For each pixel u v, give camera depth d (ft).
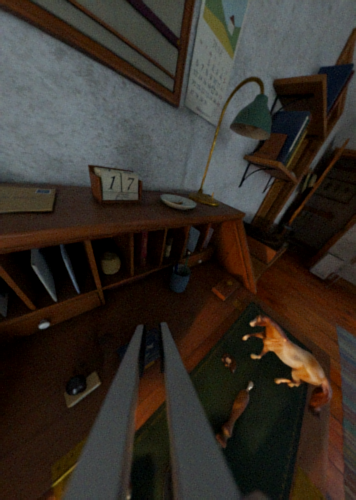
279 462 0.697
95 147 1.018
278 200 6.056
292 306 5.449
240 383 0.980
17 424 0.600
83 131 0.922
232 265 2.010
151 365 0.948
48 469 0.529
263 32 1.254
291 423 0.847
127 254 1.165
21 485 0.482
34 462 0.533
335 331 4.864
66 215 0.630
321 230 11.101
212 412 0.818
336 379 3.419
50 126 0.811
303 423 0.860
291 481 0.647
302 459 0.722
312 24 1.541
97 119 0.931
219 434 0.713
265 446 0.740
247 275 1.859
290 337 1.414
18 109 0.697
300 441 0.784
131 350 0.215
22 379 0.725
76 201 0.784
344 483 1.978
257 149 2.393
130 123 1.066
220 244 2.073
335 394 3.112
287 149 2.033
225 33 1.059
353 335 4.907
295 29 1.443
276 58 1.526
